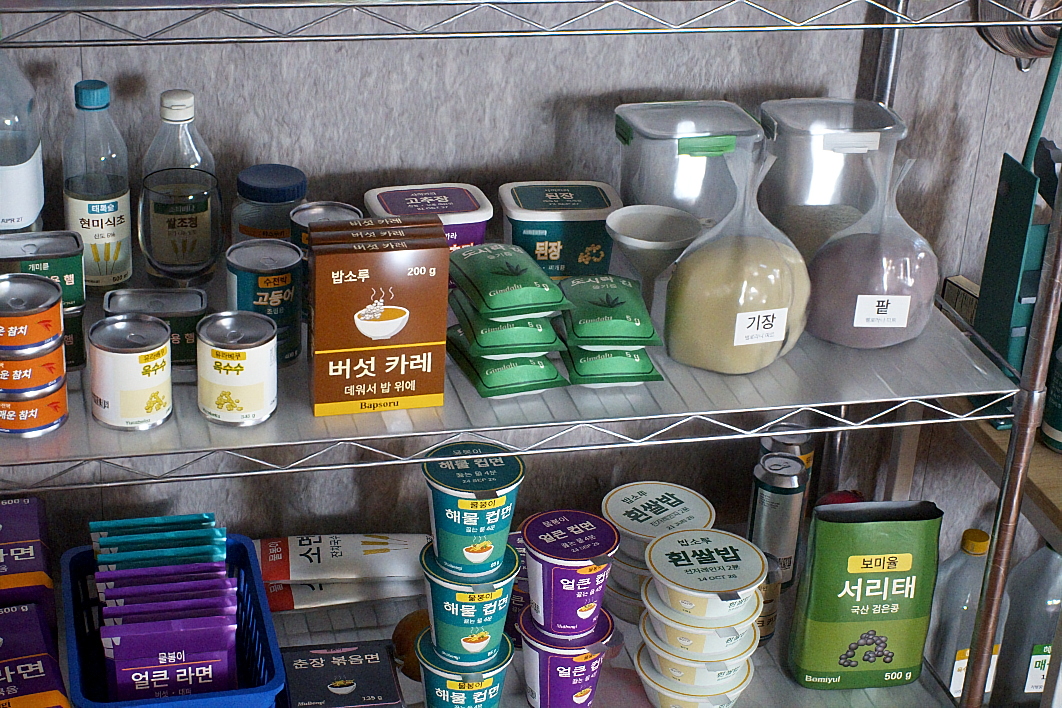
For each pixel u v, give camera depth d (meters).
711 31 1.706
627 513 2.245
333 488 2.354
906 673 2.183
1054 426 2.134
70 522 2.285
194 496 2.311
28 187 1.875
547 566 2.007
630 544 2.222
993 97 2.340
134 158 2.108
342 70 2.122
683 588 2.030
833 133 2.094
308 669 2.055
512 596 2.174
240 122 2.119
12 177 1.856
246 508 2.336
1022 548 2.668
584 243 2.095
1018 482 2.006
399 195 2.089
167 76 2.076
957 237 2.416
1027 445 1.986
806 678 2.169
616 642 2.233
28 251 1.831
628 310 1.885
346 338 1.797
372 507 2.379
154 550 2.073
